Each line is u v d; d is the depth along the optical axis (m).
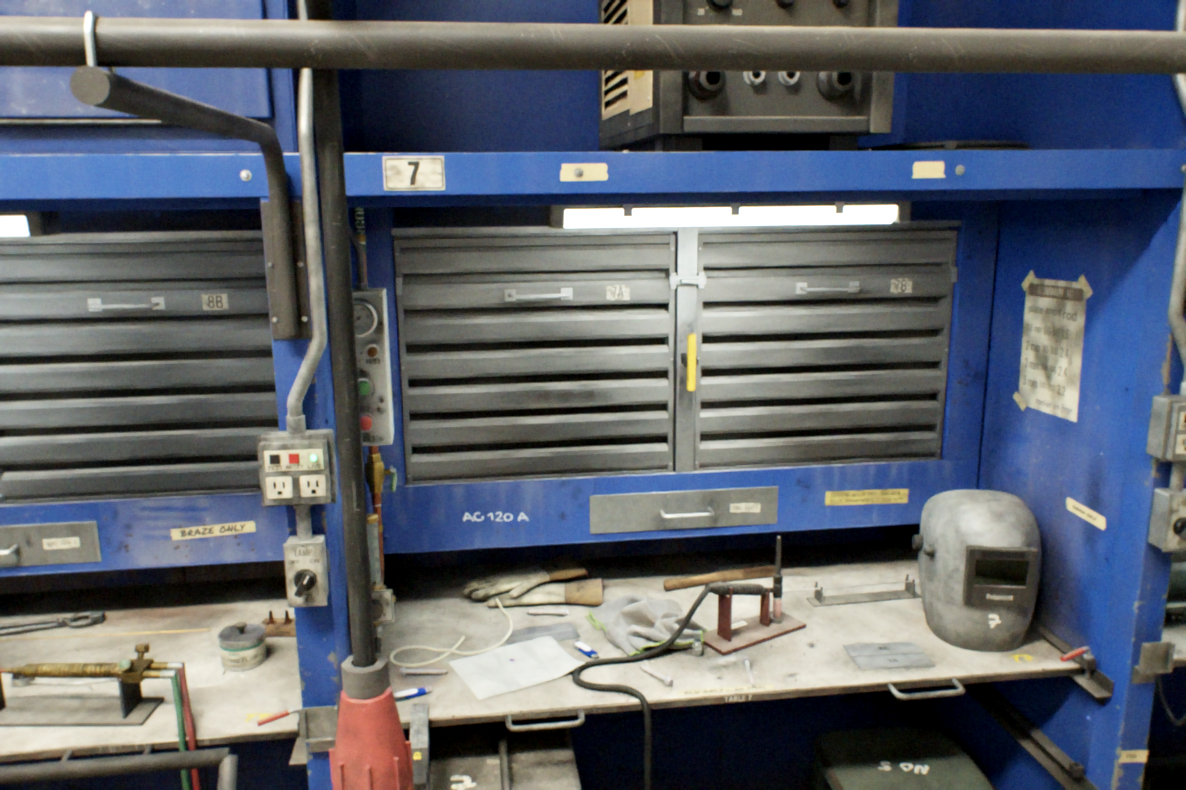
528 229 1.977
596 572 2.330
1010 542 1.840
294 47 0.691
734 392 2.123
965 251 2.107
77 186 1.329
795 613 2.097
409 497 2.058
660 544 2.668
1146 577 1.705
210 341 1.948
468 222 1.949
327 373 1.586
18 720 1.686
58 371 1.921
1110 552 1.787
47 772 1.352
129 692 1.701
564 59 0.721
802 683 1.802
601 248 2.016
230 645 1.852
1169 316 1.578
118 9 1.274
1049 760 1.978
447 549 2.096
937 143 1.691
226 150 1.348
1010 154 1.500
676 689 1.785
